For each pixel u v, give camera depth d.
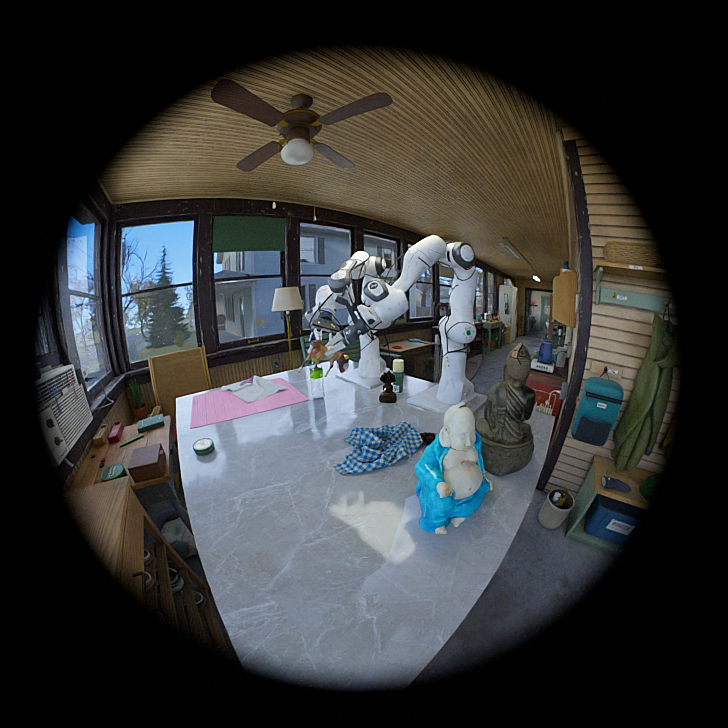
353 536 0.434
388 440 0.773
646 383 0.641
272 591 0.285
